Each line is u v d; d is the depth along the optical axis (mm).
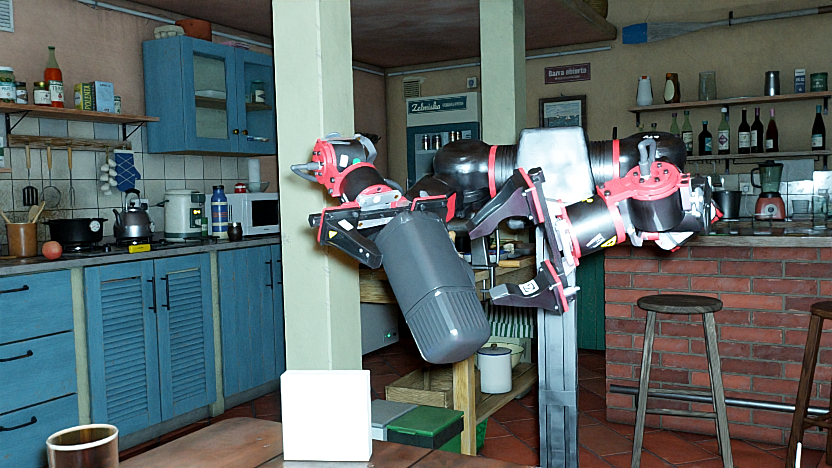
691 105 4821
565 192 1121
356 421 970
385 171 6233
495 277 2523
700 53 4976
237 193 4134
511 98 3731
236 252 3778
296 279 2343
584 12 4495
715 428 3190
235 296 3773
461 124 5226
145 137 3963
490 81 3782
